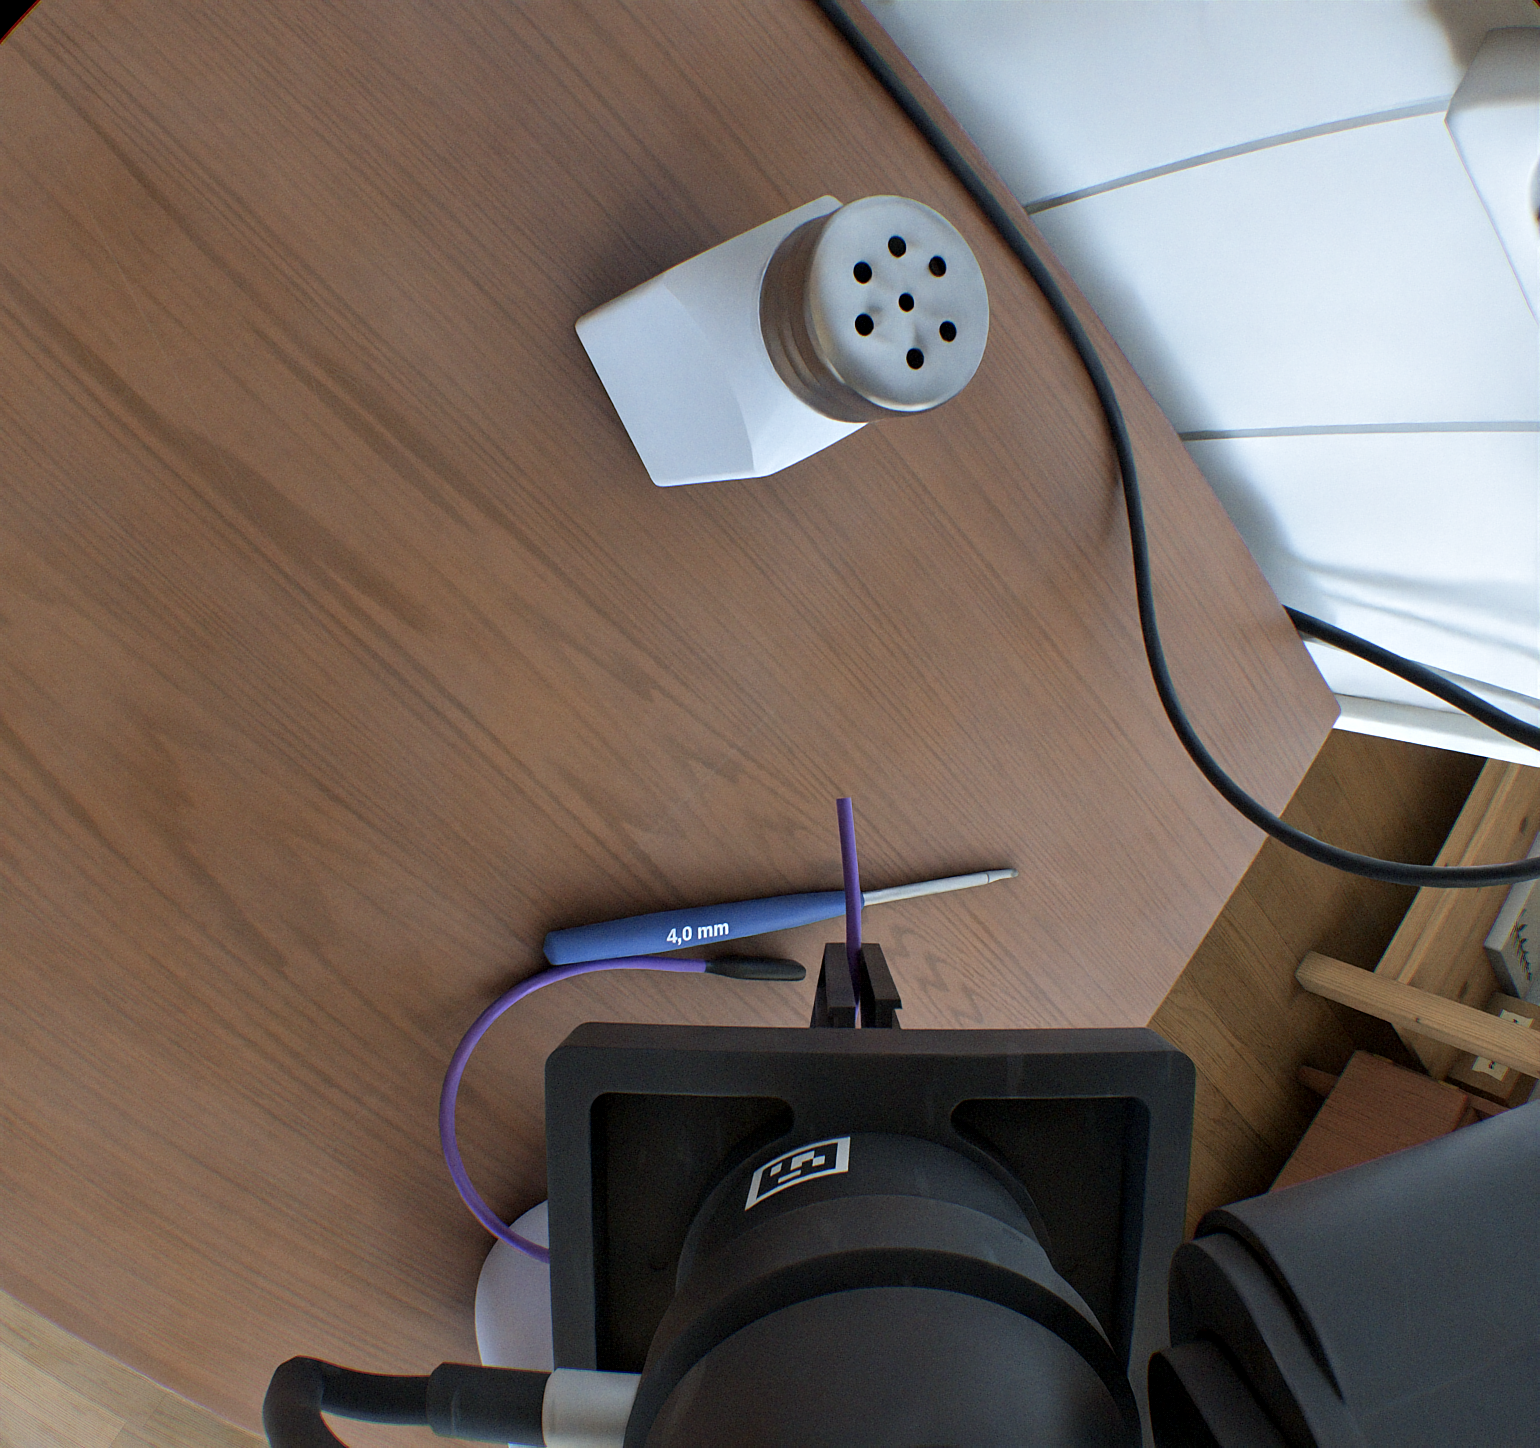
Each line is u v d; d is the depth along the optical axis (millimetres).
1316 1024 1490
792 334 200
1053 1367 105
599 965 293
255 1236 263
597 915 295
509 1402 129
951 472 324
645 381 250
